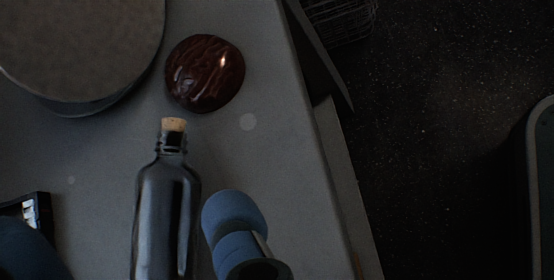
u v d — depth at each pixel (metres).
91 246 0.321
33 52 0.264
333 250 0.276
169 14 0.336
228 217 0.185
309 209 0.284
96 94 0.292
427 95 1.025
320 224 0.280
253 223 0.189
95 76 0.291
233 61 0.302
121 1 0.304
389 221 1.002
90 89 0.289
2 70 0.253
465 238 0.952
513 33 0.993
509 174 0.857
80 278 0.319
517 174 0.792
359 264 0.800
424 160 1.003
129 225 0.315
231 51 0.304
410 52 1.051
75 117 0.333
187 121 0.316
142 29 0.315
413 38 1.055
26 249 0.097
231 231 0.178
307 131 0.292
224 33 0.320
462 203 0.966
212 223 0.186
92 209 0.326
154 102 0.326
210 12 0.326
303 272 0.278
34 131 0.353
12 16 0.255
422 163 1.003
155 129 0.322
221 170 0.304
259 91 0.306
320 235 0.279
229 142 0.305
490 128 0.975
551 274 0.674
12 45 0.256
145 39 0.316
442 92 1.017
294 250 0.282
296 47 0.660
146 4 0.317
